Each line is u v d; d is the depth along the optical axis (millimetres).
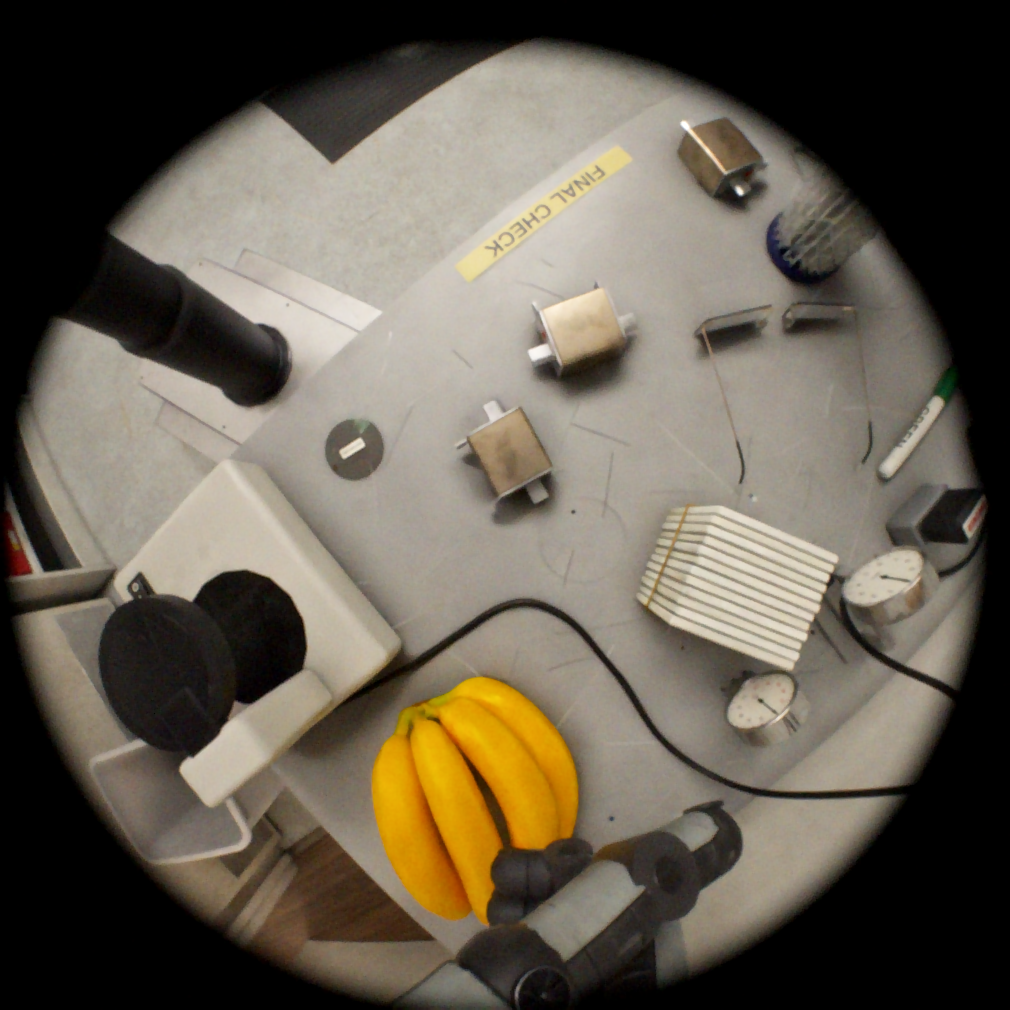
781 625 236
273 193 1256
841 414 307
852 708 311
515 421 296
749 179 303
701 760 322
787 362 309
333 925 1309
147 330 620
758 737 250
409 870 247
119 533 1325
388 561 335
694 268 312
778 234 292
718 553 238
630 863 130
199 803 1052
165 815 942
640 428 319
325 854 1300
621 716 325
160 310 615
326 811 346
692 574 241
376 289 1238
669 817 324
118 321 565
